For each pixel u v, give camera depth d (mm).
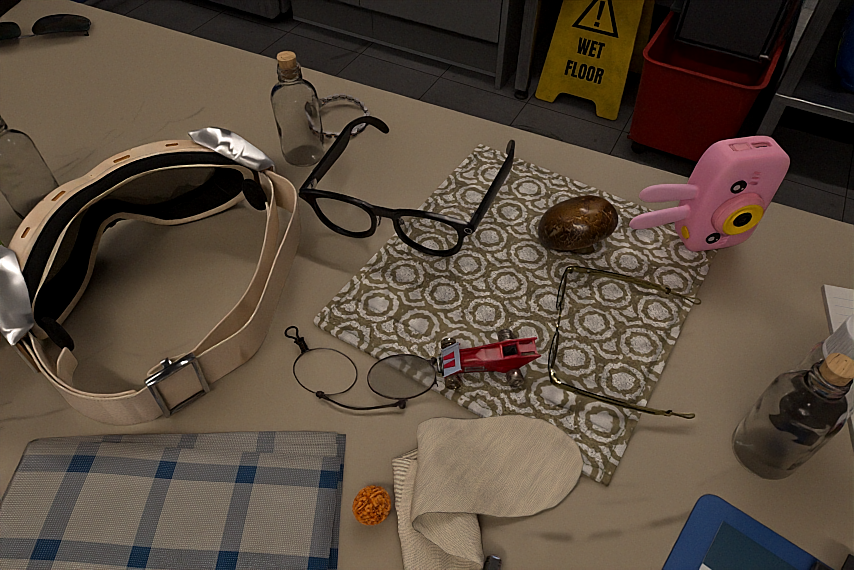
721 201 448
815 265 494
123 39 719
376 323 452
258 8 2155
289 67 505
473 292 471
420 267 487
